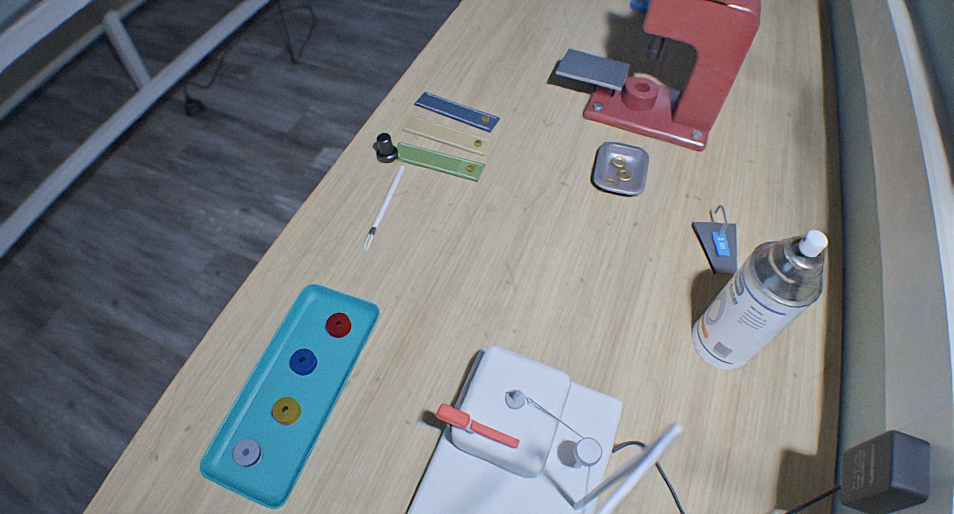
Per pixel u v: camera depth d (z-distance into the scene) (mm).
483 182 665
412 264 594
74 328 1487
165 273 1599
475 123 721
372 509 449
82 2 1224
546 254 602
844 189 661
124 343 1462
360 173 674
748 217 632
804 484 454
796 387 508
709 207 641
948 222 375
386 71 2158
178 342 1466
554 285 578
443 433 472
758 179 668
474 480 445
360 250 605
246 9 1855
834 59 836
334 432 488
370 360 529
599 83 700
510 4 900
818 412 493
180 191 1791
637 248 606
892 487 291
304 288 560
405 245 609
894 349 387
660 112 716
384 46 2258
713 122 679
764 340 461
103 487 453
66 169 1398
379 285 579
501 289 575
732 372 519
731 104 752
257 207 1748
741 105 752
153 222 1714
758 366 522
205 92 2098
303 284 580
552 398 443
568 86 772
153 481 458
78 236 1683
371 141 707
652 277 584
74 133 1979
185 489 455
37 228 1705
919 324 364
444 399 506
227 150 1903
